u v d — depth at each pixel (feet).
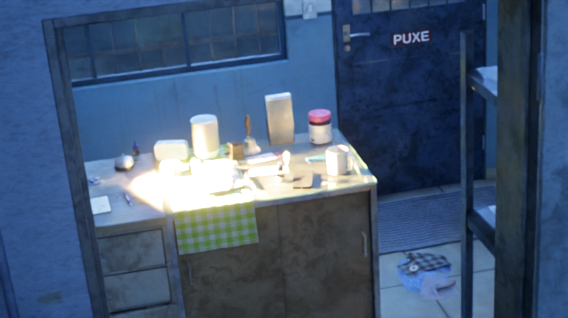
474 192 18.506
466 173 8.210
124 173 12.788
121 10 5.248
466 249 8.618
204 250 11.797
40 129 5.401
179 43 17.342
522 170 6.266
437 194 18.524
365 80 17.772
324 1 17.071
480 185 18.818
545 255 6.185
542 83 5.833
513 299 6.838
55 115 5.388
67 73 5.456
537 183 6.160
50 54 5.262
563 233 6.111
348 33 17.348
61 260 5.719
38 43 5.222
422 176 18.752
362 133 18.155
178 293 11.975
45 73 5.290
